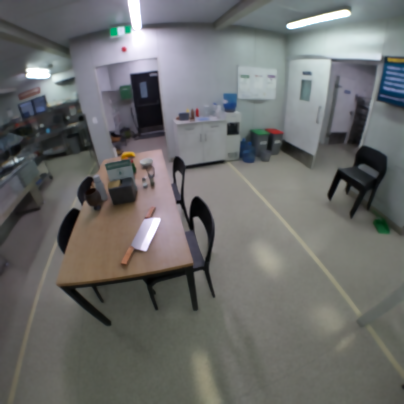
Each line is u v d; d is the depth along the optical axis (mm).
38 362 825
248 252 1793
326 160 3615
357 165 2104
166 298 1426
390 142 1602
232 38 2661
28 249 1841
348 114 4093
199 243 1944
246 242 1907
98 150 3230
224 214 2319
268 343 1040
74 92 4441
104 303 1361
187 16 2089
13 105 4018
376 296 1109
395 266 1286
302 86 2909
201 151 3288
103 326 1183
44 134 4392
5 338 898
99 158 3320
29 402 573
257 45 2806
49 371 793
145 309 1337
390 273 1243
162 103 3088
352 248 1624
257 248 1824
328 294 1268
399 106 1305
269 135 3705
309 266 1551
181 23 2350
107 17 1678
